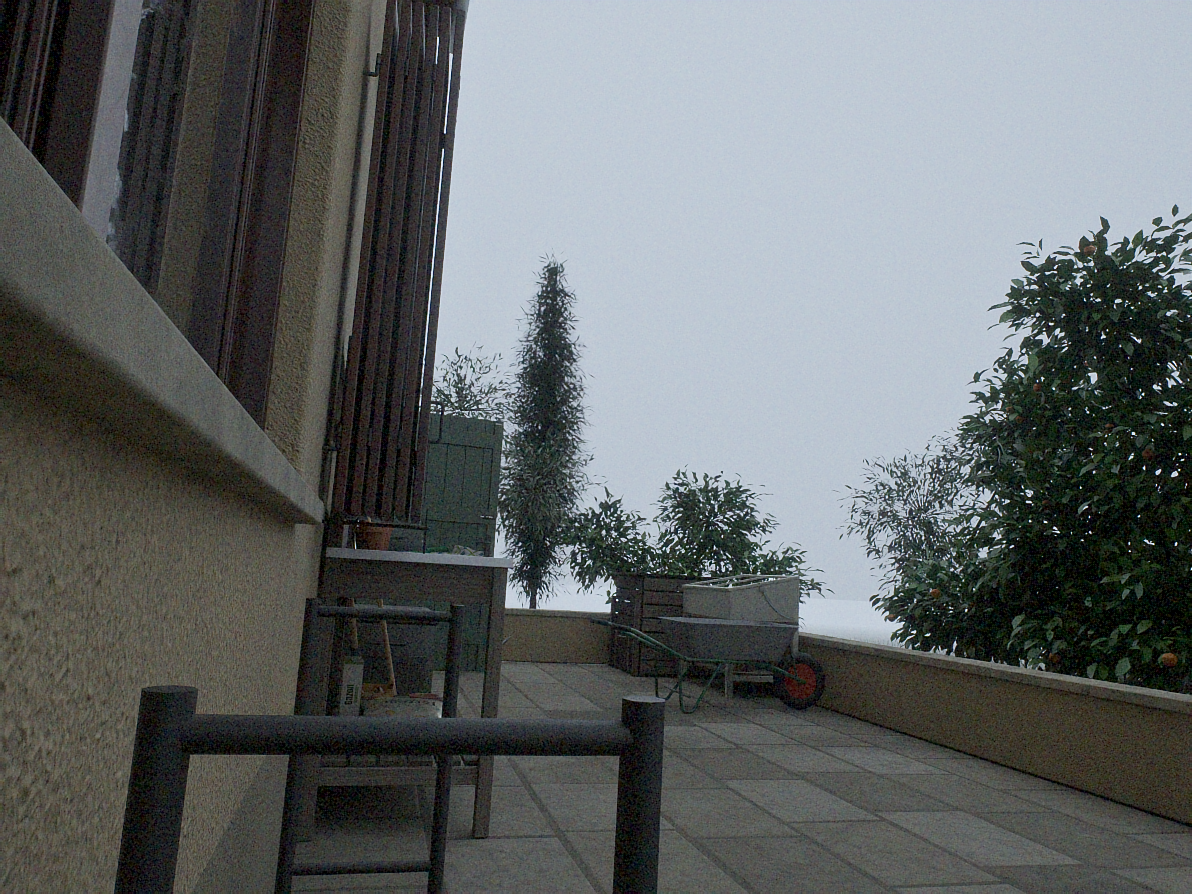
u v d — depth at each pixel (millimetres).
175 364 419
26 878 425
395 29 2466
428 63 2412
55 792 455
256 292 1673
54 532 417
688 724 4863
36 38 786
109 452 490
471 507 6836
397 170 2477
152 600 620
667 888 2264
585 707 5262
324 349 1966
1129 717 3526
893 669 5120
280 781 1910
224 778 1058
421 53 2517
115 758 563
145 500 575
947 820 3114
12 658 382
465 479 6844
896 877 2459
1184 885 2536
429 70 2410
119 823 589
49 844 453
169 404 416
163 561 641
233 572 973
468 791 3130
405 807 2876
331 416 2453
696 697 6000
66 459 424
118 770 573
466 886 2197
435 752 406
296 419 1699
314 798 2487
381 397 2254
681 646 5496
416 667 4269
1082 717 3754
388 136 2362
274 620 1458
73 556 447
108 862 571
